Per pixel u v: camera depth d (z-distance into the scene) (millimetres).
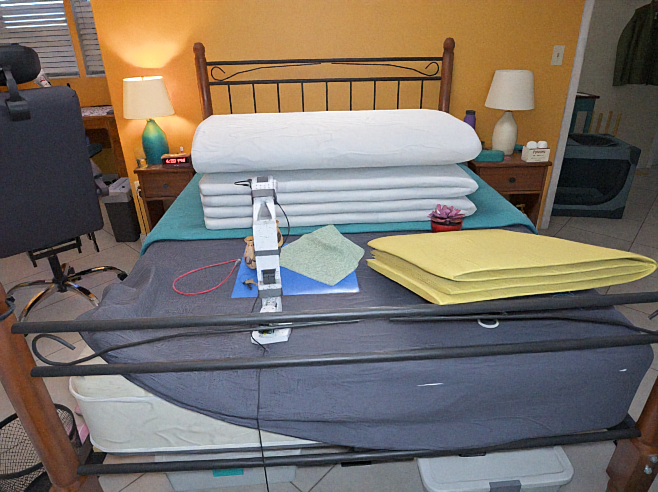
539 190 2489
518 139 2770
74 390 923
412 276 988
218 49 2425
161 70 2455
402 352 854
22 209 1783
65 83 3805
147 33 2363
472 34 2471
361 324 1038
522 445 1000
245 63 2390
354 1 2359
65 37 3678
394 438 965
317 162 1430
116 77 2454
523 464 1237
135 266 1300
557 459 1248
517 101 2348
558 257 892
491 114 2687
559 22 2466
